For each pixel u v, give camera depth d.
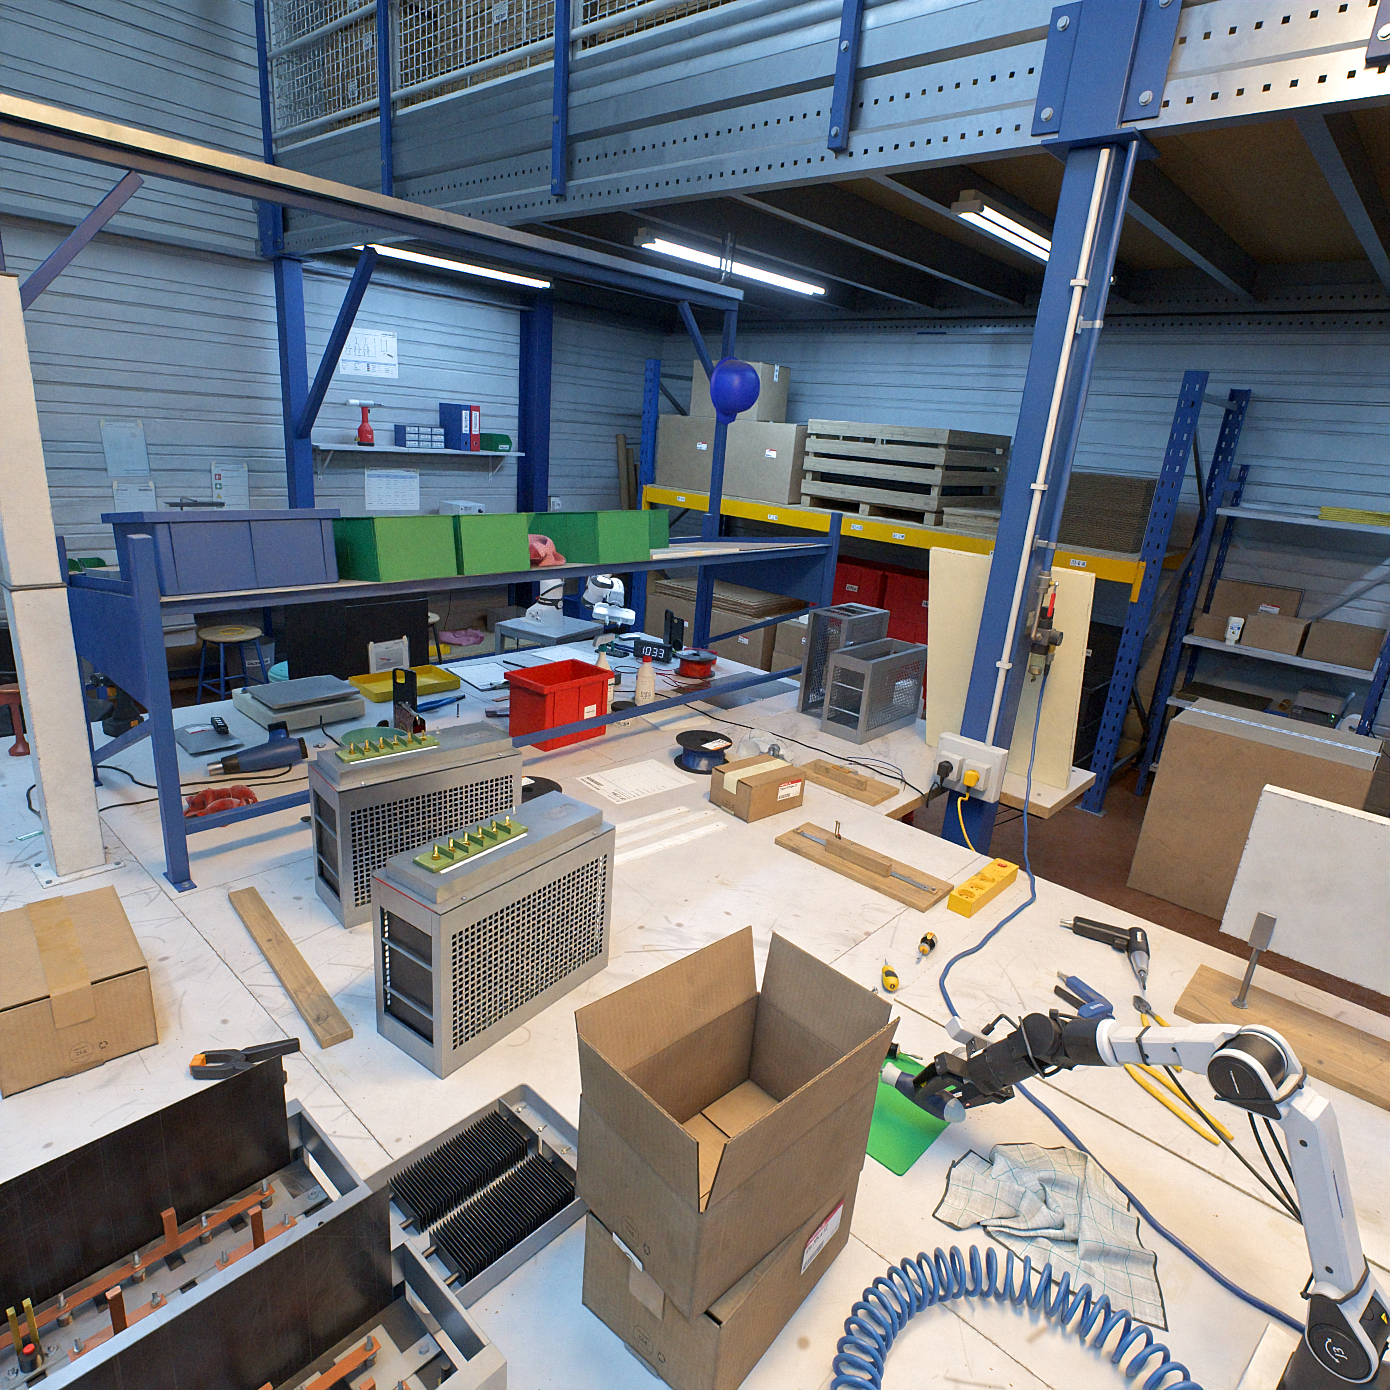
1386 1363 1.036
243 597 1.794
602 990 1.604
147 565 1.623
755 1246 0.924
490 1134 1.218
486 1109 1.271
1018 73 2.174
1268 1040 0.994
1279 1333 1.060
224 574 1.810
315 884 1.831
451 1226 1.087
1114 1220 1.195
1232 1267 1.155
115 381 4.789
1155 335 5.082
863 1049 0.940
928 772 2.797
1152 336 5.093
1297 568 4.812
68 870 1.818
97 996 1.300
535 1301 1.035
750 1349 0.956
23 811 2.074
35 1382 0.694
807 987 1.099
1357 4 1.731
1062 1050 1.150
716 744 2.659
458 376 6.307
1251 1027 1.017
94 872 1.837
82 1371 0.653
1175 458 4.162
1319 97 1.778
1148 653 5.409
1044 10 2.090
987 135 2.229
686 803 2.420
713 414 6.309
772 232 4.626
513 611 6.973
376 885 1.355
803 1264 1.017
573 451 7.262
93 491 4.848
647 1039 1.025
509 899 1.387
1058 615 2.494
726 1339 0.891
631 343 7.417
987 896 2.007
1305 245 4.269
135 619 1.720
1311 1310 0.934
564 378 7.000
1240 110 1.869
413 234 2.486
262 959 1.611
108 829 2.024
